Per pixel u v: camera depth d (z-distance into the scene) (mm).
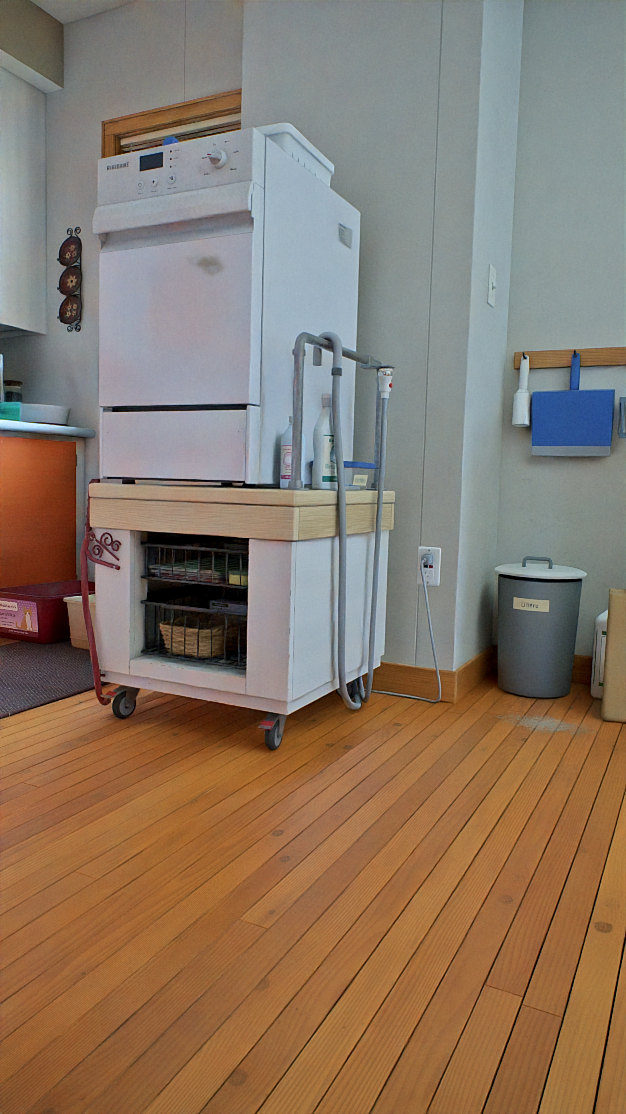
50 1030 892
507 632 2380
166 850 1329
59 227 3409
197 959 1031
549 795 1614
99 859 1291
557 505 2541
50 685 2308
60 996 950
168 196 1794
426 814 1504
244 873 1259
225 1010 934
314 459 1890
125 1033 890
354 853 1337
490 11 2153
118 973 997
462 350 2192
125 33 3177
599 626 2340
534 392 2480
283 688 1765
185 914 1136
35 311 3415
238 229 1739
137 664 1953
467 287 2173
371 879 1252
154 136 3174
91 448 3418
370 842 1380
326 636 1921
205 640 1923
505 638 2391
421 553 2285
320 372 2050
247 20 2422
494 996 974
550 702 2312
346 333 2177
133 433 1907
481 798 1588
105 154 3248
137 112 3179
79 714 2066
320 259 2007
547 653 2324
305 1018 924
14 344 3581
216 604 2209
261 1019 920
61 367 3463
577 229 2453
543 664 2329
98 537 1981
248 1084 821
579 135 2430
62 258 3381
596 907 1188
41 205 3405
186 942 1068
